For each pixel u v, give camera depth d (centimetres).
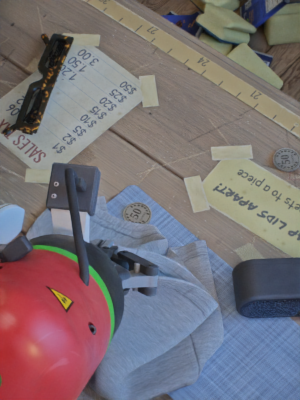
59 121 124.7
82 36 131.2
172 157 122.1
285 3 238.0
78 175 83.7
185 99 126.3
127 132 123.9
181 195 119.4
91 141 123.2
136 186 119.8
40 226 116.8
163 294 107.6
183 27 245.0
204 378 108.0
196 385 107.6
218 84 127.3
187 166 121.5
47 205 83.4
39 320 64.7
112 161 121.8
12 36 131.5
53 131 123.9
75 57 129.6
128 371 104.6
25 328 64.2
